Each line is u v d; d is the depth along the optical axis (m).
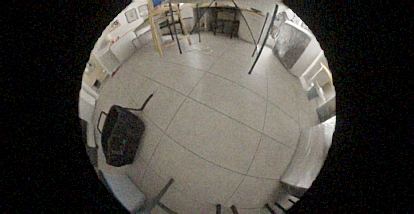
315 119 0.389
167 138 0.418
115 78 0.835
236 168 0.343
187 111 0.490
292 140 0.363
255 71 0.668
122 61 1.127
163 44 1.108
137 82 0.642
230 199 0.241
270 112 0.480
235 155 0.377
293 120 0.437
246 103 0.511
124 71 0.858
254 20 0.598
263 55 0.889
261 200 0.185
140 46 1.420
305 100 0.542
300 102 0.523
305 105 0.505
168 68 0.687
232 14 0.845
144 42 1.434
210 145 0.407
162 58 0.804
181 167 0.349
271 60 0.851
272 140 0.393
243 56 0.789
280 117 0.459
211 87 0.566
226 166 0.352
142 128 0.406
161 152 0.379
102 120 0.421
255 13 0.447
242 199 0.229
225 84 0.578
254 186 0.267
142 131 0.409
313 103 0.525
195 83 0.584
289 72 0.781
